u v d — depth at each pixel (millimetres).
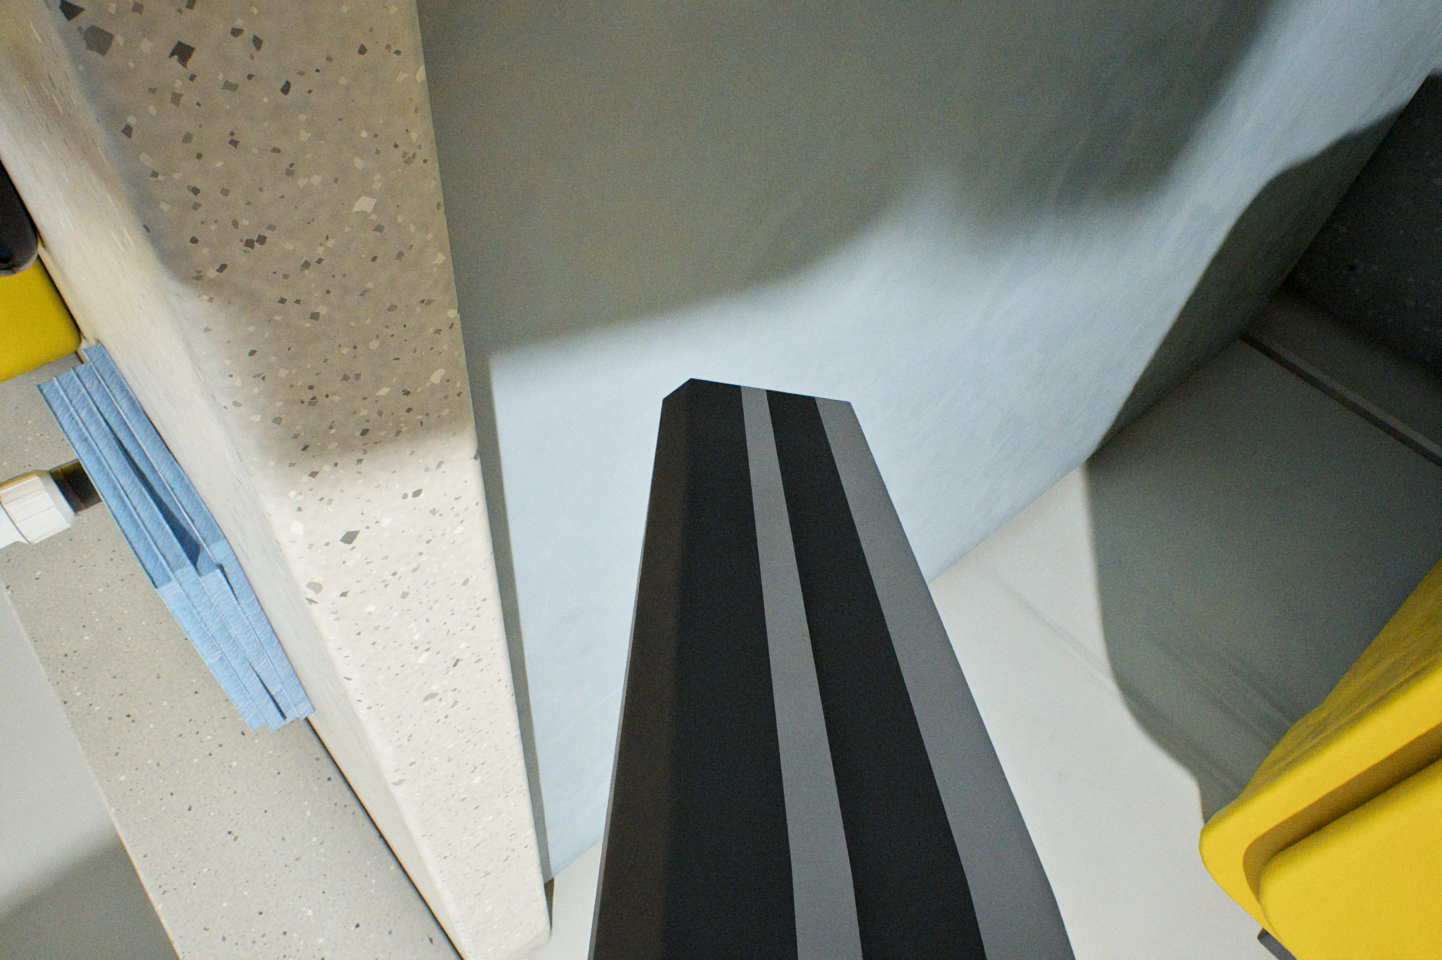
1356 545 688
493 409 203
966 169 277
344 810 471
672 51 172
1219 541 675
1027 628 608
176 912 432
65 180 151
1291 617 638
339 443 150
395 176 126
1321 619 640
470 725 247
